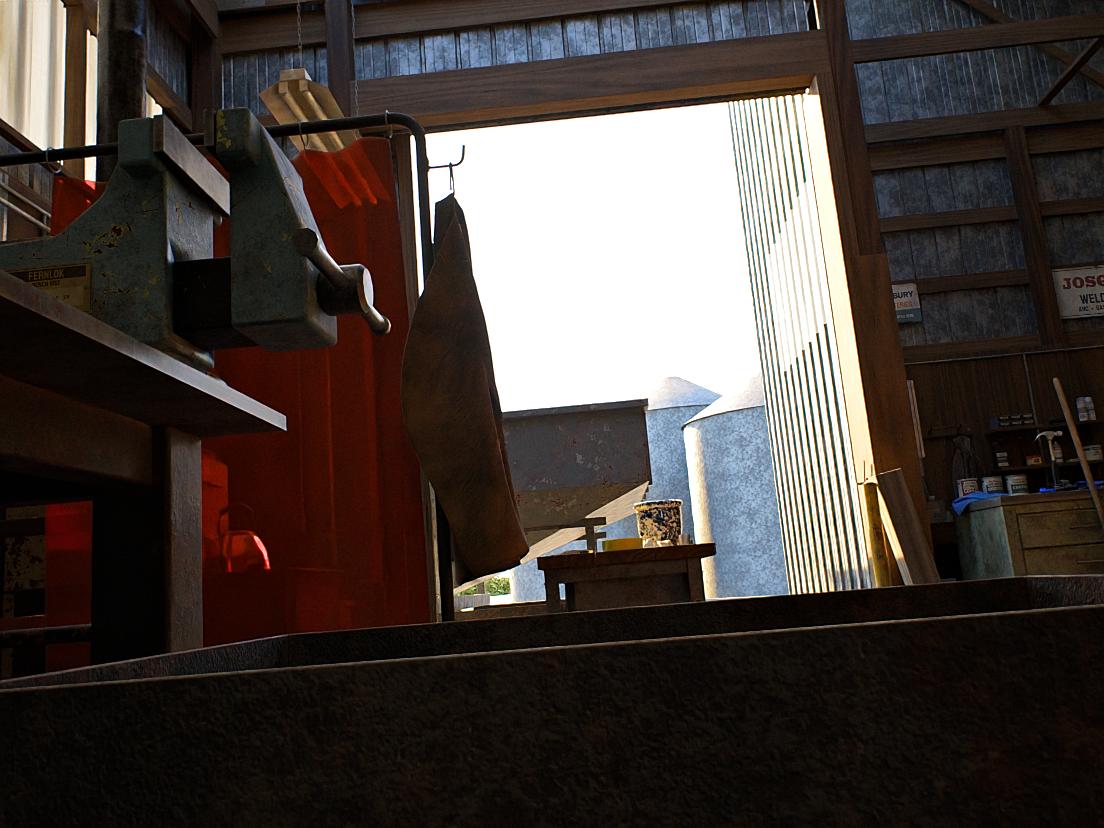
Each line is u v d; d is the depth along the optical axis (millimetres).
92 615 717
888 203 8518
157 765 229
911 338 8272
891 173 8570
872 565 5242
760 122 7443
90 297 680
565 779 222
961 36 7089
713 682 224
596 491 6100
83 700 234
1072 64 7817
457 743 226
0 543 3310
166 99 5314
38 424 587
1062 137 8483
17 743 233
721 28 5796
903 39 7116
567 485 6059
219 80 5868
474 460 1824
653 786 221
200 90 5758
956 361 8016
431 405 1862
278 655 511
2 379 555
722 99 5911
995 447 7740
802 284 6511
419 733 227
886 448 5057
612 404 6093
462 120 5719
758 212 7826
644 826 219
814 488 6696
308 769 227
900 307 8289
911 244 8432
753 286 8385
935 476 7848
